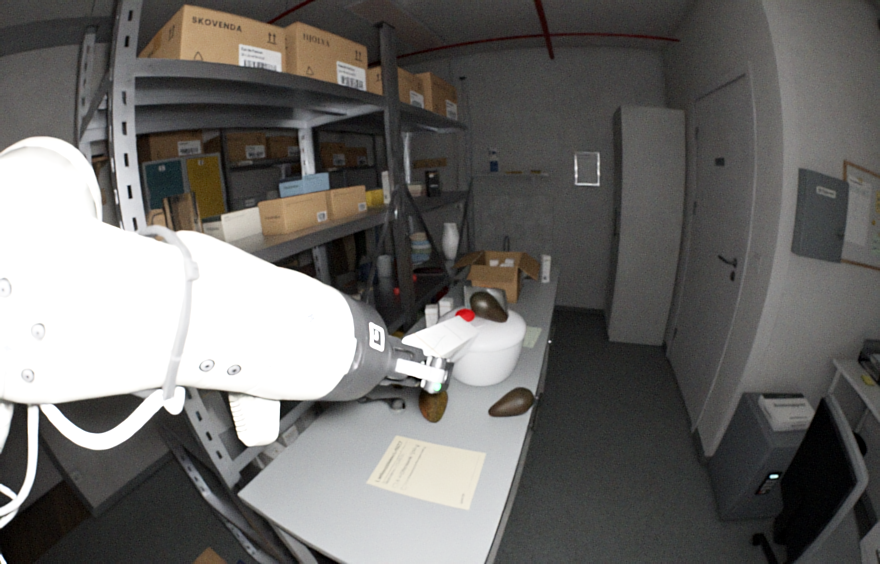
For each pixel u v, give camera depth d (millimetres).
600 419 1845
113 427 1218
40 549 505
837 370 776
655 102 2316
